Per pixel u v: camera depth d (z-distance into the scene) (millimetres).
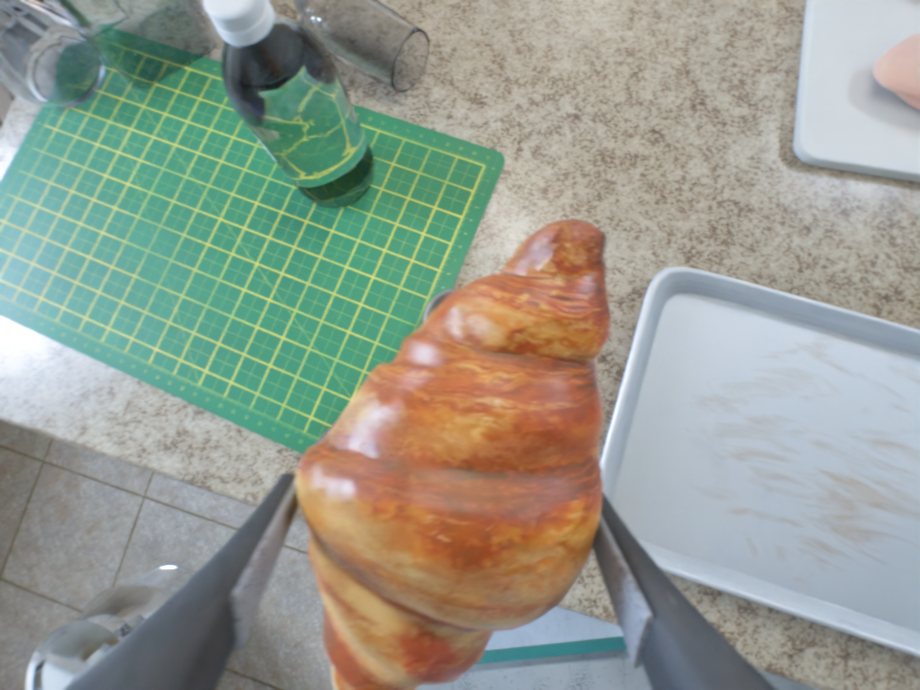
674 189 412
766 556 356
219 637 74
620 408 366
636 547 96
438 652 103
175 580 1210
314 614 1245
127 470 1350
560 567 90
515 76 442
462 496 86
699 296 392
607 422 384
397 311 411
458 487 87
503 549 84
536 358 91
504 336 89
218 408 409
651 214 410
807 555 353
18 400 429
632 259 405
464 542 84
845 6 415
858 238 392
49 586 1313
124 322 430
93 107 472
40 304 440
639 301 398
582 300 90
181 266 435
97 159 461
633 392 372
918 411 363
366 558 91
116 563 1309
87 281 440
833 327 376
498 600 88
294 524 1288
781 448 367
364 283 417
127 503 1334
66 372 430
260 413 406
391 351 405
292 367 410
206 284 430
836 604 346
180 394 414
